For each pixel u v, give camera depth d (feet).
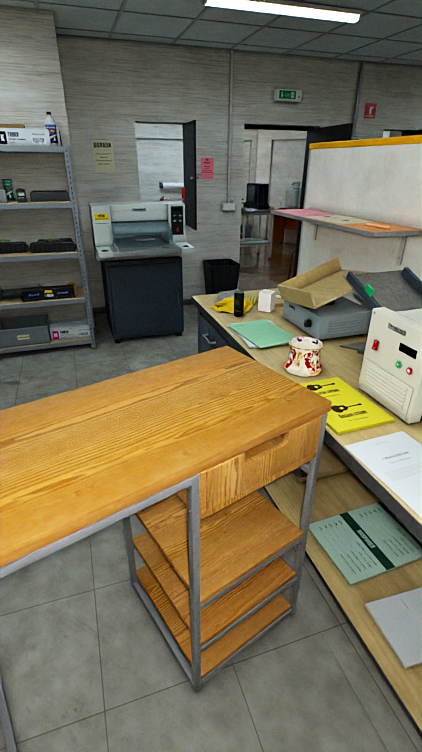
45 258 11.301
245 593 4.661
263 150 28.594
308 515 4.467
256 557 4.253
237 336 6.198
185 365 4.526
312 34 11.861
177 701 4.434
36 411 3.675
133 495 2.789
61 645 4.946
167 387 4.079
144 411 3.682
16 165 11.216
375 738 4.153
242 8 9.269
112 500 2.707
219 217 15.762
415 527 3.028
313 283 6.706
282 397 3.912
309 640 5.006
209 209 15.509
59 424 3.493
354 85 15.186
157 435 3.357
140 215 12.070
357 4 9.624
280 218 28.831
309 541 5.527
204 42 12.677
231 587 4.070
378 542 5.479
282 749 4.073
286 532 4.543
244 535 4.504
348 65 14.813
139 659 4.809
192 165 13.737
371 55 14.128
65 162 11.528
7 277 12.376
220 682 4.598
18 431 3.400
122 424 3.497
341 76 14.903
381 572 5.079
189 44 12.894
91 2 9.555
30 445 3.232
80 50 12.246
